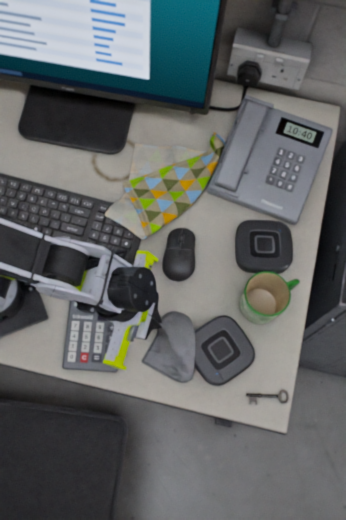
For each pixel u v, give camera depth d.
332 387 1.774
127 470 1.680
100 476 1.245
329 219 1.320
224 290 1.095
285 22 1.052
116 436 1.276
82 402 1.738
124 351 0.870
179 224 1.135
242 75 1.107
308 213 1.151
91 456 1.258
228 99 1.230
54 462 1.253
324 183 1.173
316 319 1.214
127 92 1.065
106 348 1.038
